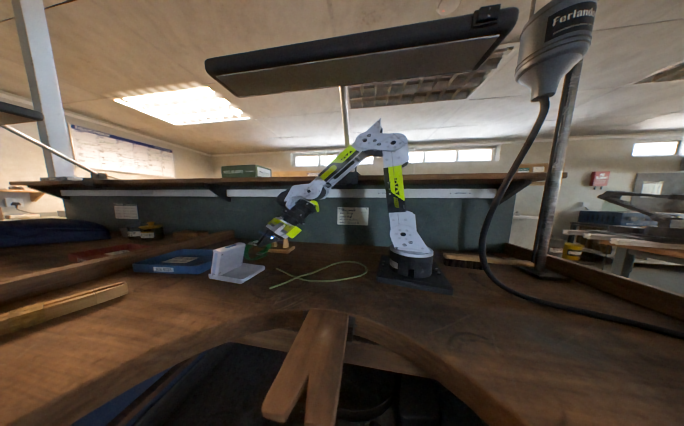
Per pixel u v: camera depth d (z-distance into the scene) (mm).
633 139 2269
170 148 2739
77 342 190
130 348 183
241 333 234
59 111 815
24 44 740
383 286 318
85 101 1628
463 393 161
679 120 1907
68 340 192
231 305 258
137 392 217
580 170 2414
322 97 1533
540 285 327
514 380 154
